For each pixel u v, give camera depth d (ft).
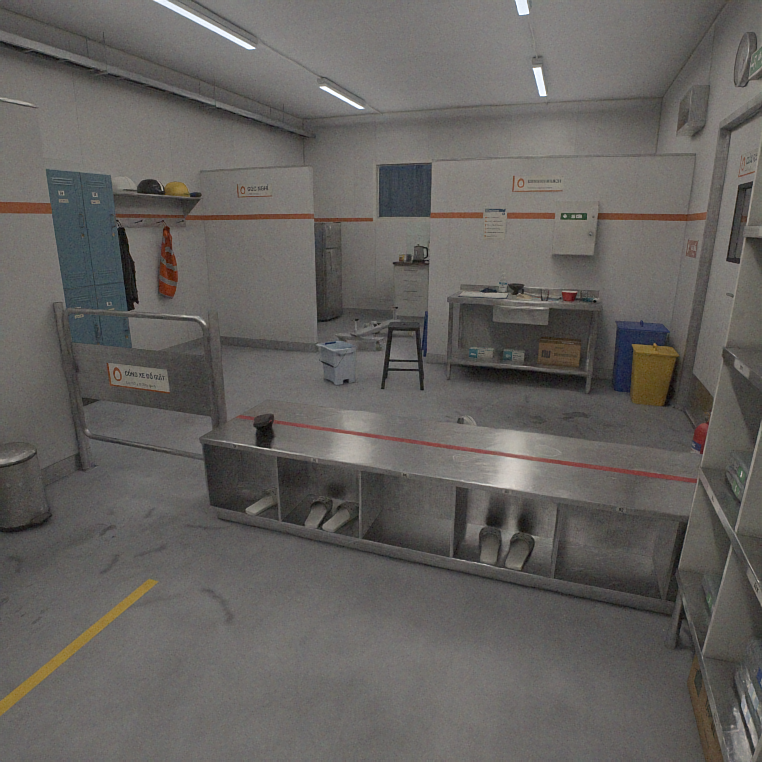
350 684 5.274
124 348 8.813
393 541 7.281
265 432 8.002
